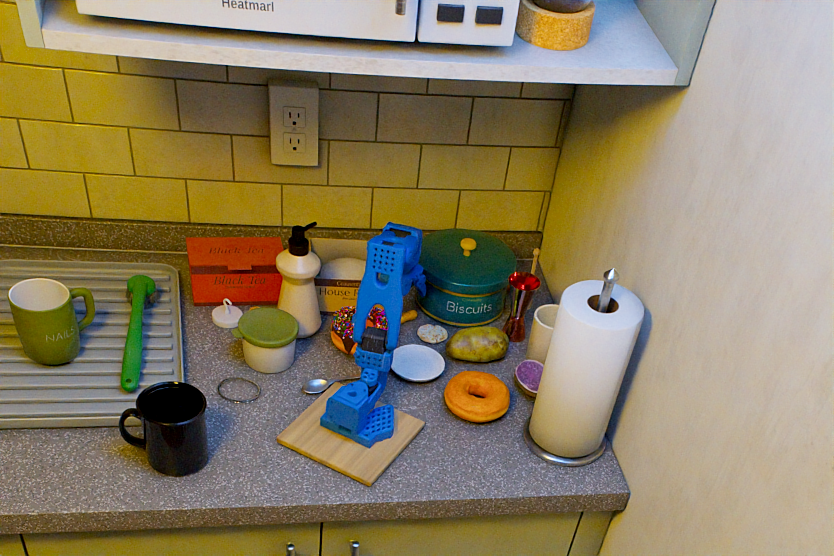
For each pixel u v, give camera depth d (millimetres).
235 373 1492
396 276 1321
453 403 1462
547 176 1693
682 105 1230
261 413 1438
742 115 1092
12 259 1577
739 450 1113
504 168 1668
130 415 1284
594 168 1521
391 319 1350
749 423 1089
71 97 1486
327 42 1131
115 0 1053
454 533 1460
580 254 1592
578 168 1590
